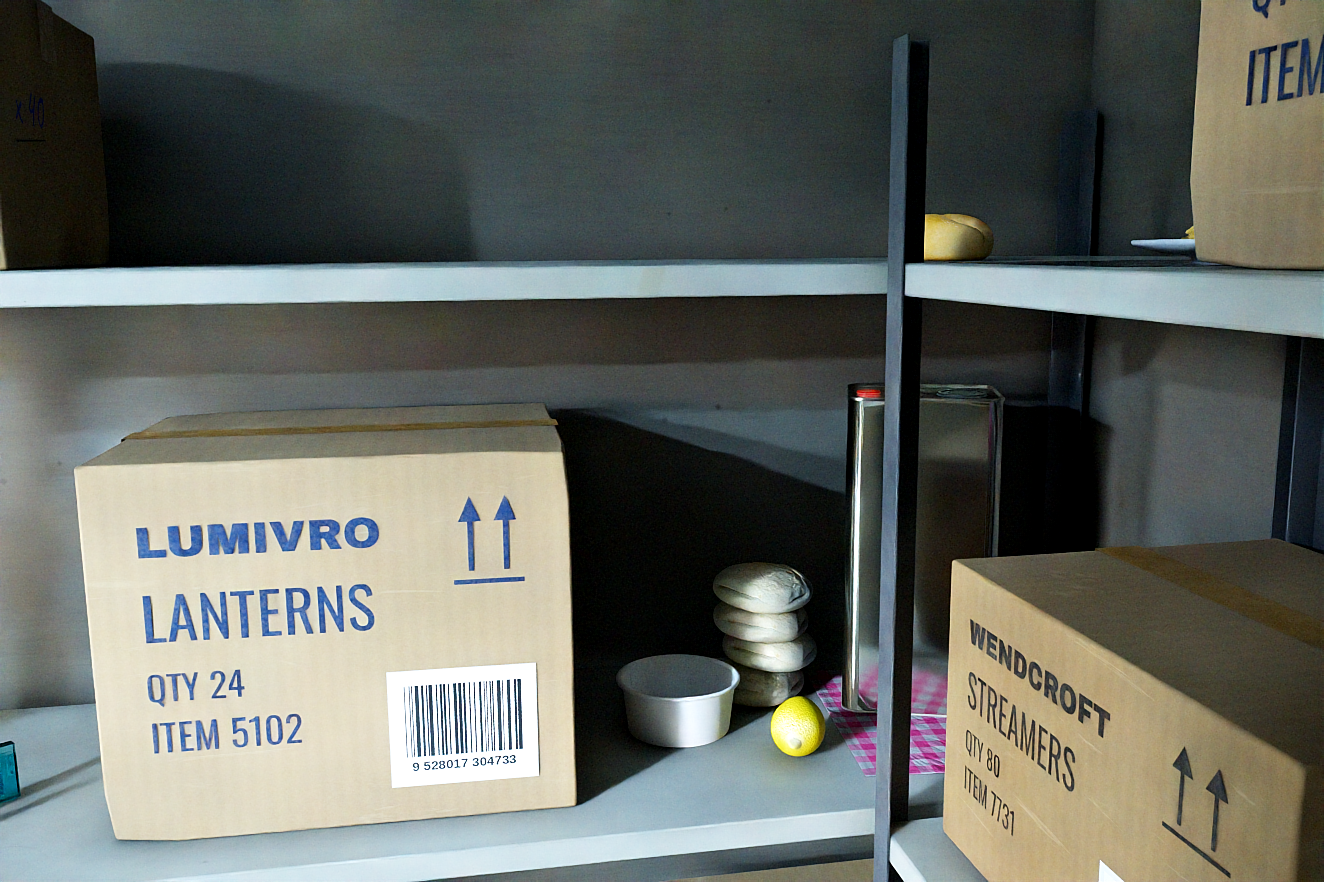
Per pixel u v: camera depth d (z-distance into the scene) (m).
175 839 1.142
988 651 1.033
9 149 1.040
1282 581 1.023
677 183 1.552
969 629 1.072
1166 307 0.670
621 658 1.646
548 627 1.170
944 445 1.373
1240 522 1.360
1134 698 0.819
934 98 1.598
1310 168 0.636
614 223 1.545
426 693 1.158
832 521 1.672
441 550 1.138
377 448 1.155
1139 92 1.525
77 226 1.234
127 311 1.452
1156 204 1.497
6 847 1.135
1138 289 0.696
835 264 1.100
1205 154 0.717
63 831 1.166
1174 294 0.662
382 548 1.128
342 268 1.019
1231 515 1.375
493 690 1.169
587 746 1.355
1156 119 1.491
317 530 1.114
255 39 1.428
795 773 1.281
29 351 1.438
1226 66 0.696
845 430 1.653
